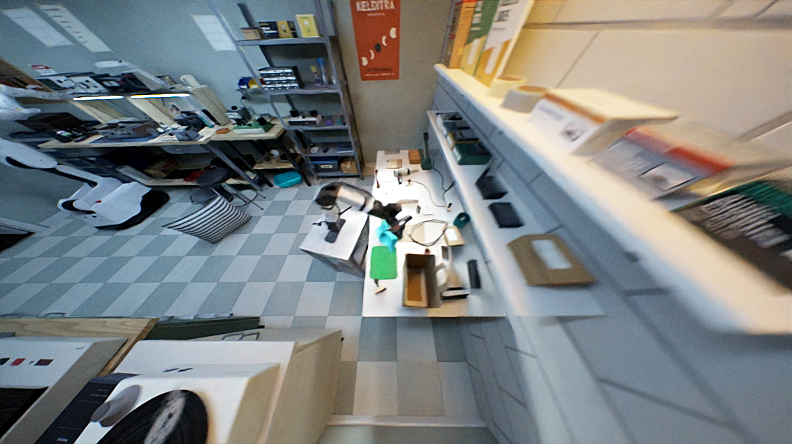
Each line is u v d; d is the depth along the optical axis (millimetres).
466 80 712
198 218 1551
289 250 1707
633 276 330
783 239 142
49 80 1457
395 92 1767
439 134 993
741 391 228
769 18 208
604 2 365
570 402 454
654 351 304
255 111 1936
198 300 1412
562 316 470
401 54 1502
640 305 320
